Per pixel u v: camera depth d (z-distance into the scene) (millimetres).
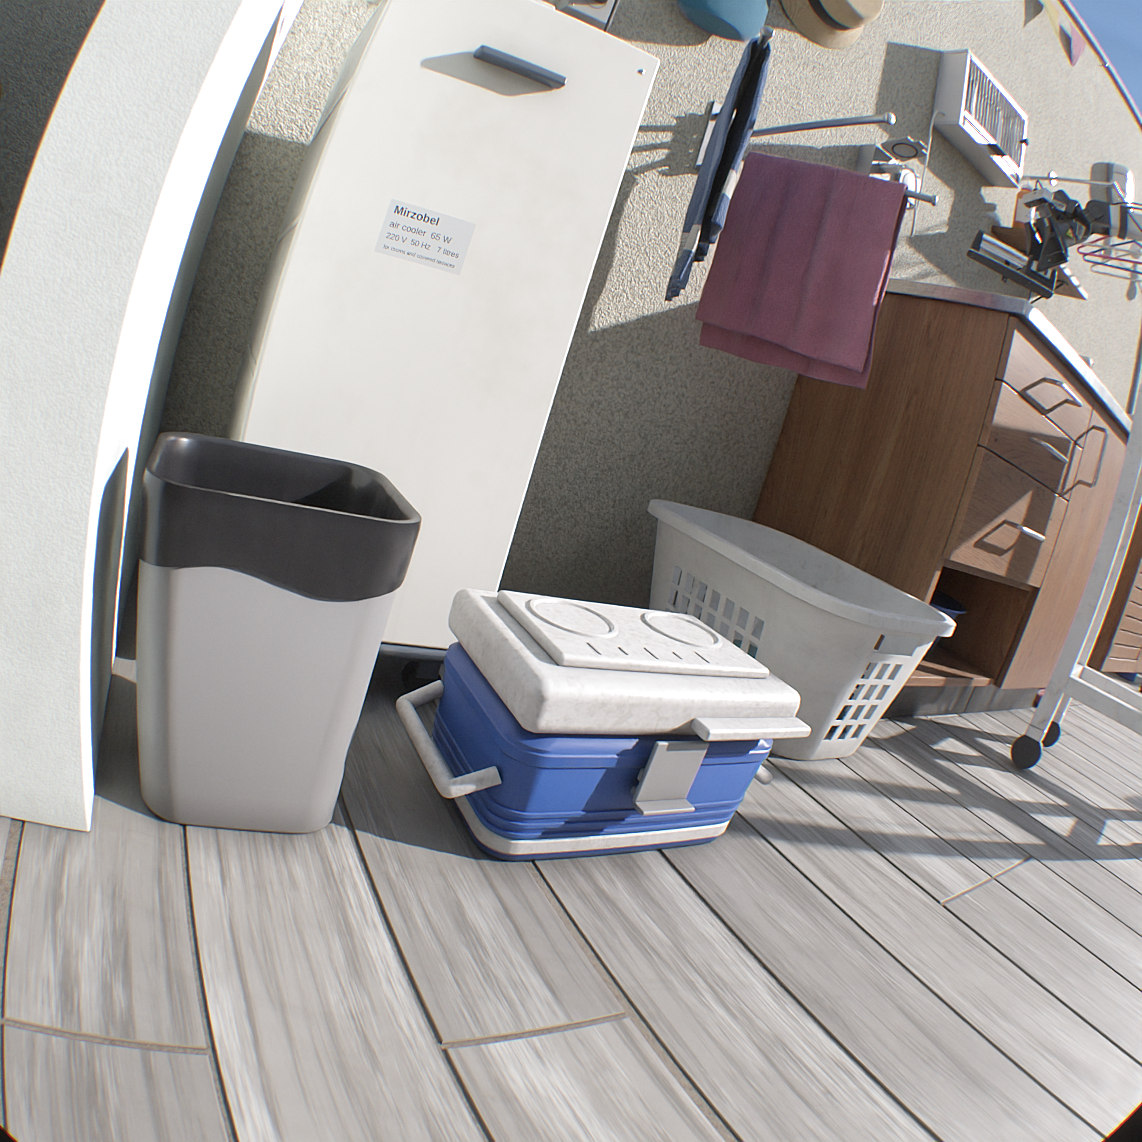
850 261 1082
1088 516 1364
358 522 475
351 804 621
